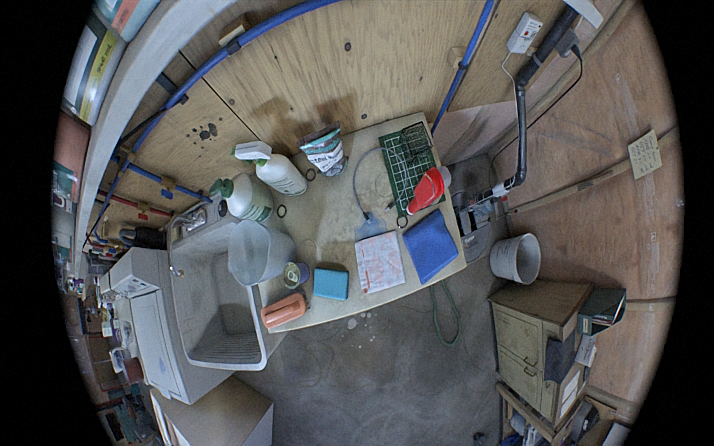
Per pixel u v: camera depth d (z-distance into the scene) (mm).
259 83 345
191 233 621
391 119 666
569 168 703
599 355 372
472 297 1346
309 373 1286
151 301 508
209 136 389
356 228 604
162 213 502
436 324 1308
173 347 487
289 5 233
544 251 994
